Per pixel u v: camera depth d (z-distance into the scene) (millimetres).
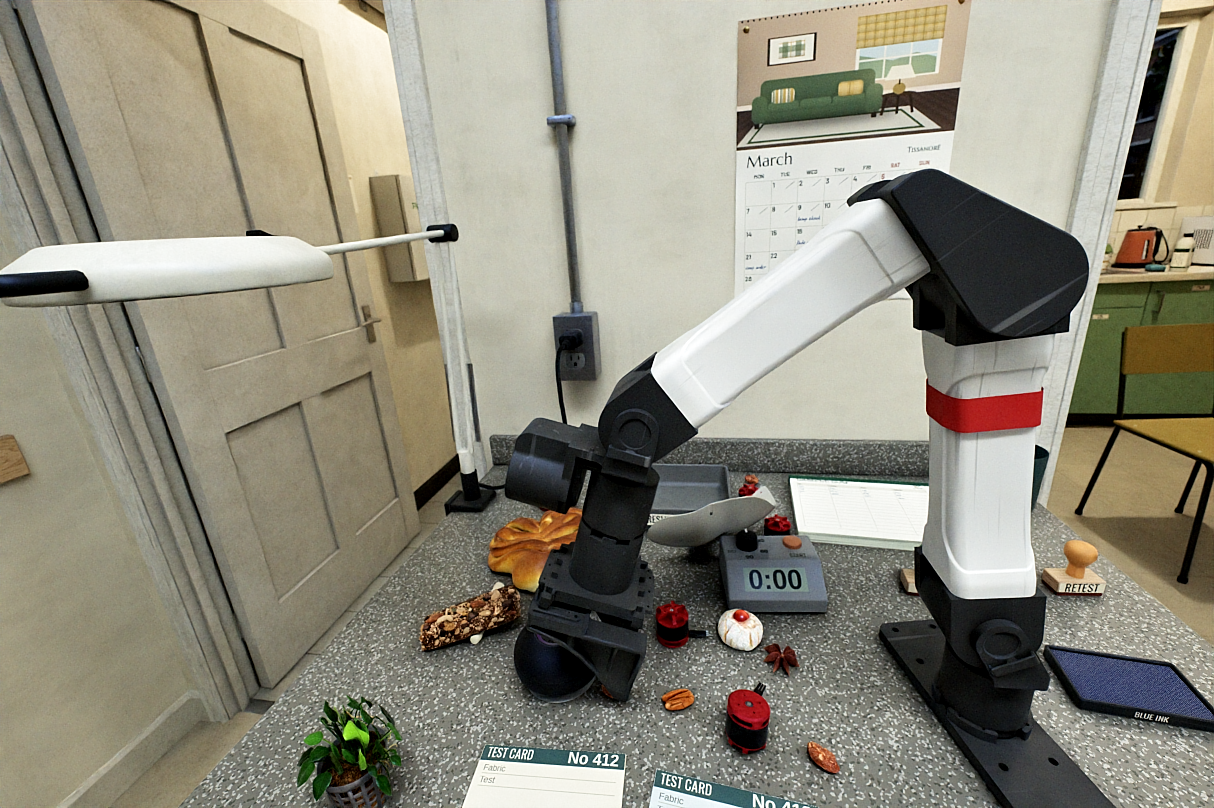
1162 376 2827
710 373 348
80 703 1195
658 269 833
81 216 1111
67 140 1077
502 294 896
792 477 832
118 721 1271
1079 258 277
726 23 709
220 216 1399
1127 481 2398
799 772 398
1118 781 378
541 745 433
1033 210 712
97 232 1230
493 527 771
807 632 535
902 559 639
